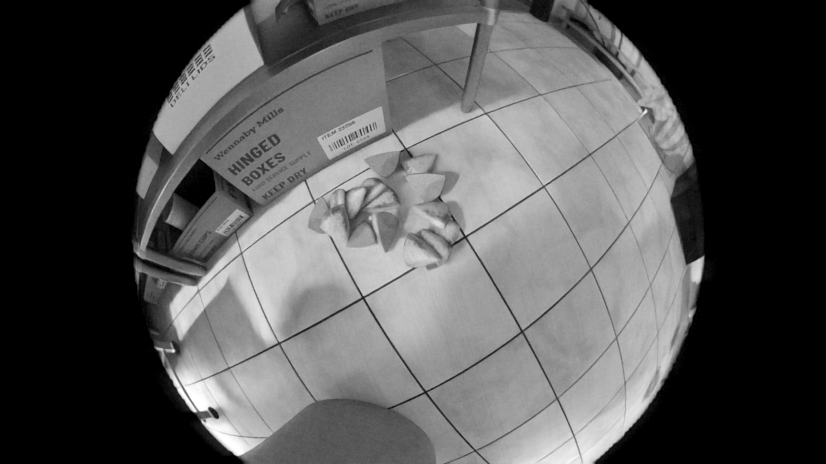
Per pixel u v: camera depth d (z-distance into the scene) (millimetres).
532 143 763
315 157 656
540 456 505
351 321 637
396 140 755
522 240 689
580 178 740
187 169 294
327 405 523
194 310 614
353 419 454
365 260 674
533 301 651
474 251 685
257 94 302
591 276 666
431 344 627
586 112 821
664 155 827
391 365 612
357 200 645
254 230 688
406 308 647
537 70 866
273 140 496
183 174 291
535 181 731
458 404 585
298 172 668
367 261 674
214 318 615
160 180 260
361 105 567
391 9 343
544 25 1036
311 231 690
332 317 638
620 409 515
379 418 499
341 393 587
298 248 678
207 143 297
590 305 645
